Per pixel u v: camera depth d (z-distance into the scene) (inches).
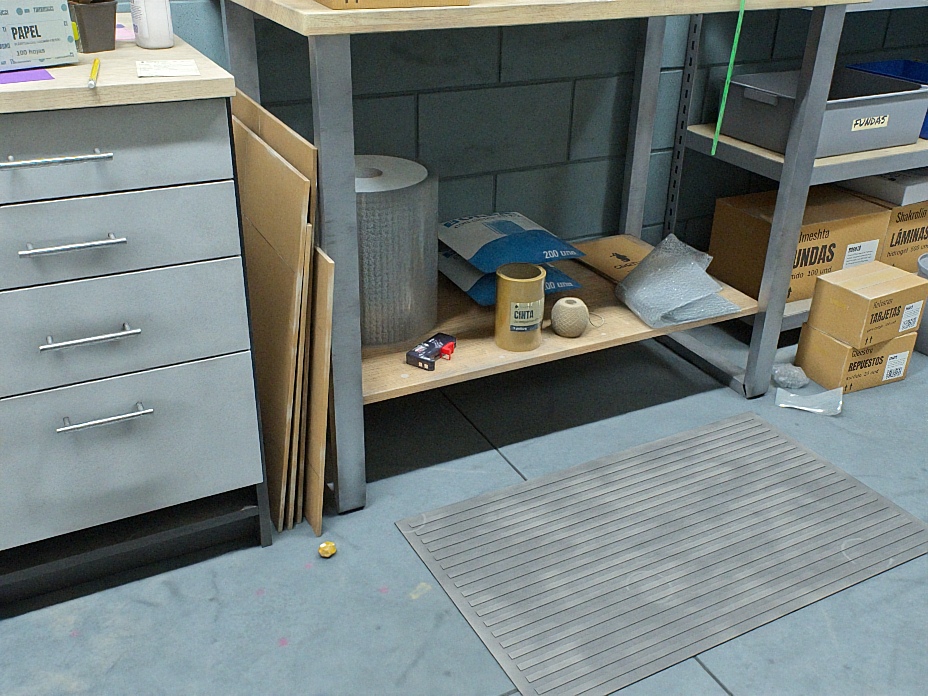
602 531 62.85
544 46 81.14
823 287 79.70
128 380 50.92
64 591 57.03
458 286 78.53
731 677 51.91
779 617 56.08
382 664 52.17
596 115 86.72
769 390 81.08
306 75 72.56
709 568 59.81
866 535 63.16
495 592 57.30
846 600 57.67
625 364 84.87
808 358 82.84
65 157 43.54
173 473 54.64
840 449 72.90
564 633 54.35
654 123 90.25
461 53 77.81
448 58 77.46
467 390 79.99
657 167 92.72
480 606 56.25
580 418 76.22
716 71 91.06
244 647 53.14
